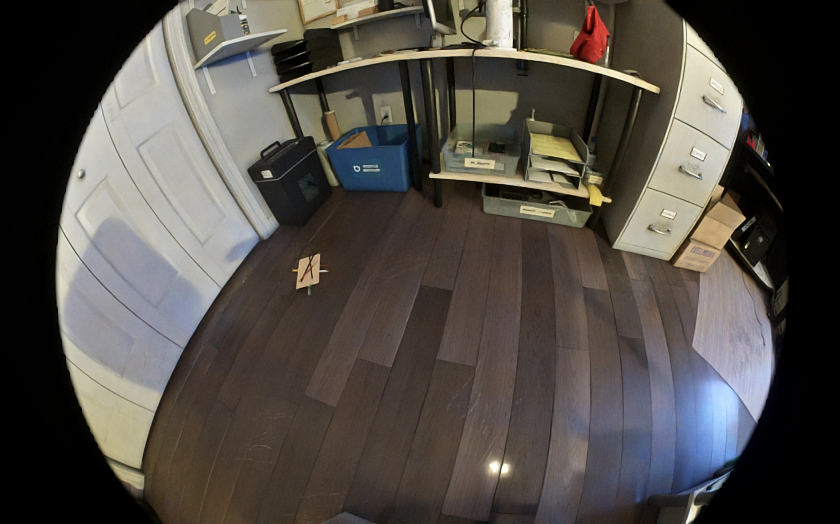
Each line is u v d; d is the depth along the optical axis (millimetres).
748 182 550
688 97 335
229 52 562
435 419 612
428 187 1355
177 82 467
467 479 495
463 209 1189
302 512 436
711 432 339
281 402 661
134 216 500
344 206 1324
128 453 326
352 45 1036
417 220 1166
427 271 955
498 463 512
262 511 418
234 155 896
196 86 548
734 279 680
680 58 256
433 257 1000
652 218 740
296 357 765
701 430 368
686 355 562
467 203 1220
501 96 1126
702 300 674
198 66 492
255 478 489
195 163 726
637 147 681
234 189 947
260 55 783
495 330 768
